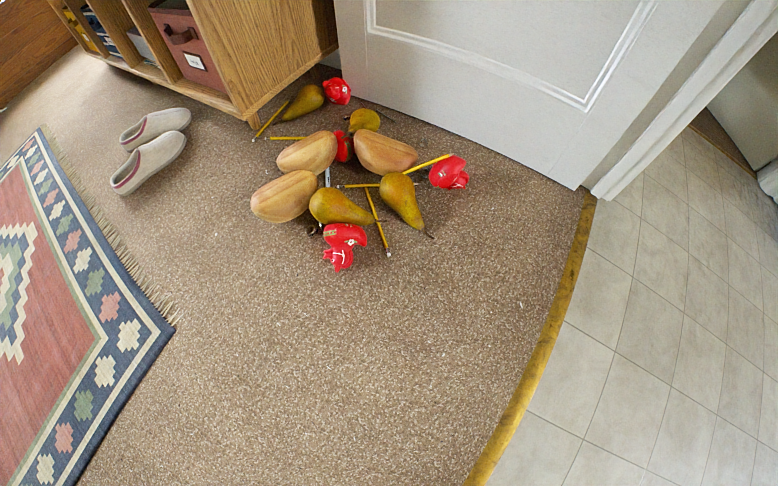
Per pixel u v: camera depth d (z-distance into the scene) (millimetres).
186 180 700
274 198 575
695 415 428
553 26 401
